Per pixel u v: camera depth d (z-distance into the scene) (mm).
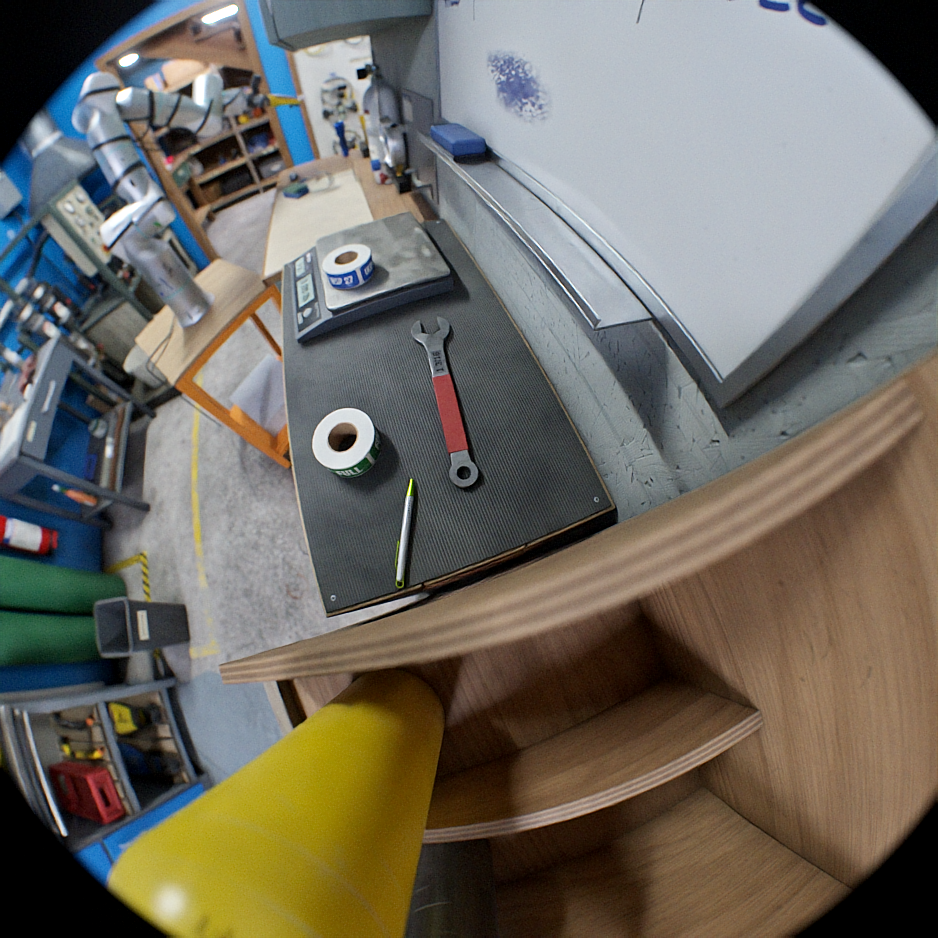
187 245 1732
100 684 777
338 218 724
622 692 289
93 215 691
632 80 117
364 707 184
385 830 84
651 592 291
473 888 135
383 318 519
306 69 1028
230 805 59
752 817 144
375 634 138
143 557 1175
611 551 101
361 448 390
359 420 404
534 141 245
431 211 730
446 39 244
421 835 105
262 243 2116
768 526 78
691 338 197
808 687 113
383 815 92
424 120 492
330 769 104
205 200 2176
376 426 443
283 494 1348
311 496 404
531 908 146
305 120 1364
